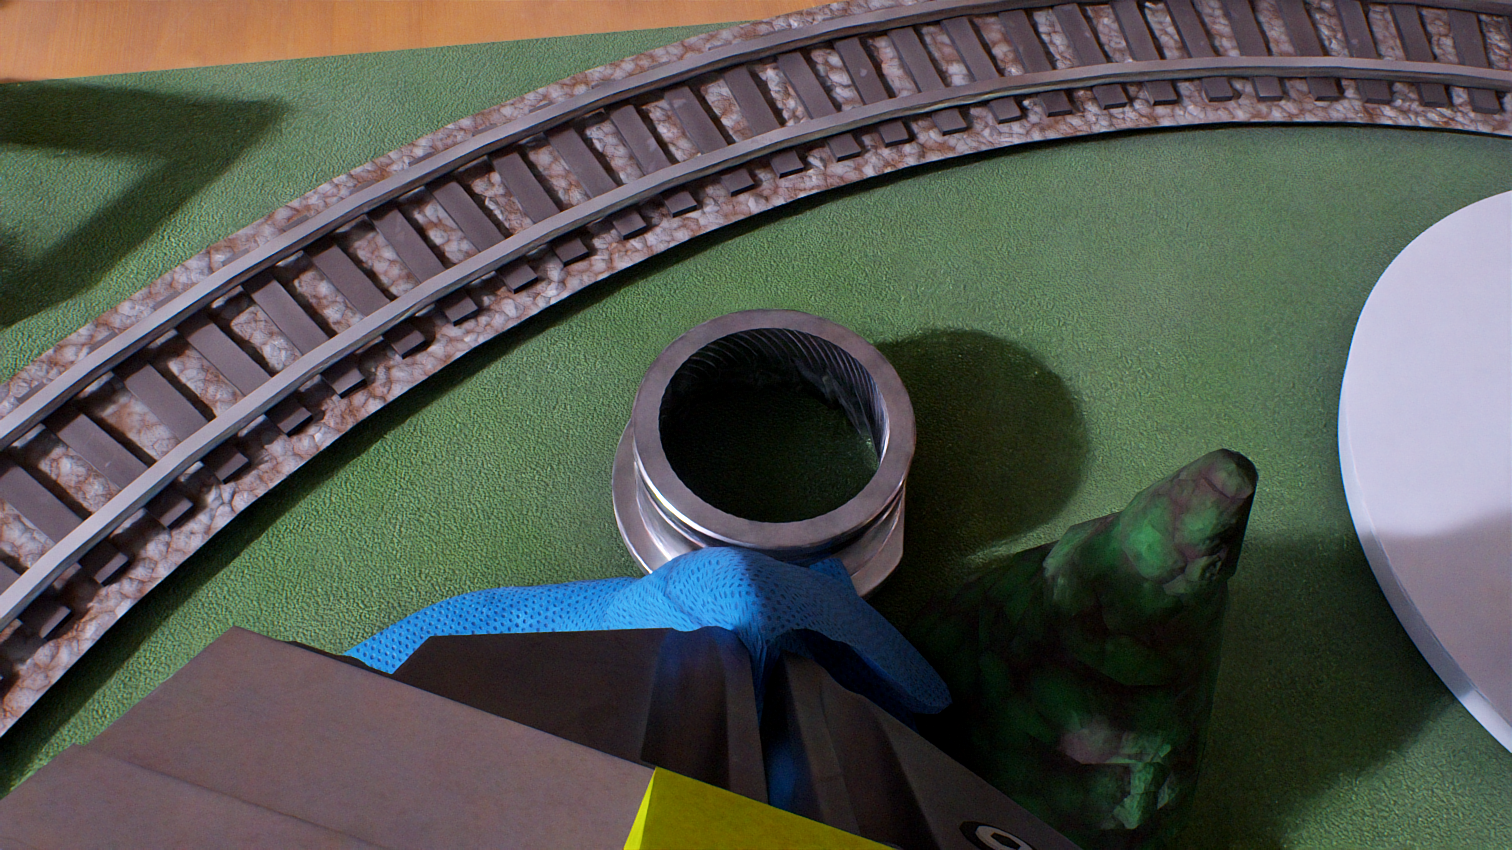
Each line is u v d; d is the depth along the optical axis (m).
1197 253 0.318
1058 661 0.180
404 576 0.260
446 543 0.264
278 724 0.075
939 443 0.284
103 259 0.299
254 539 0.262
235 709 0.075
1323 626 0.265
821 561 0.236
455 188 0.307
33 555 0.252
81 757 0.064
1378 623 0.266
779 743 0.132
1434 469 0.267
